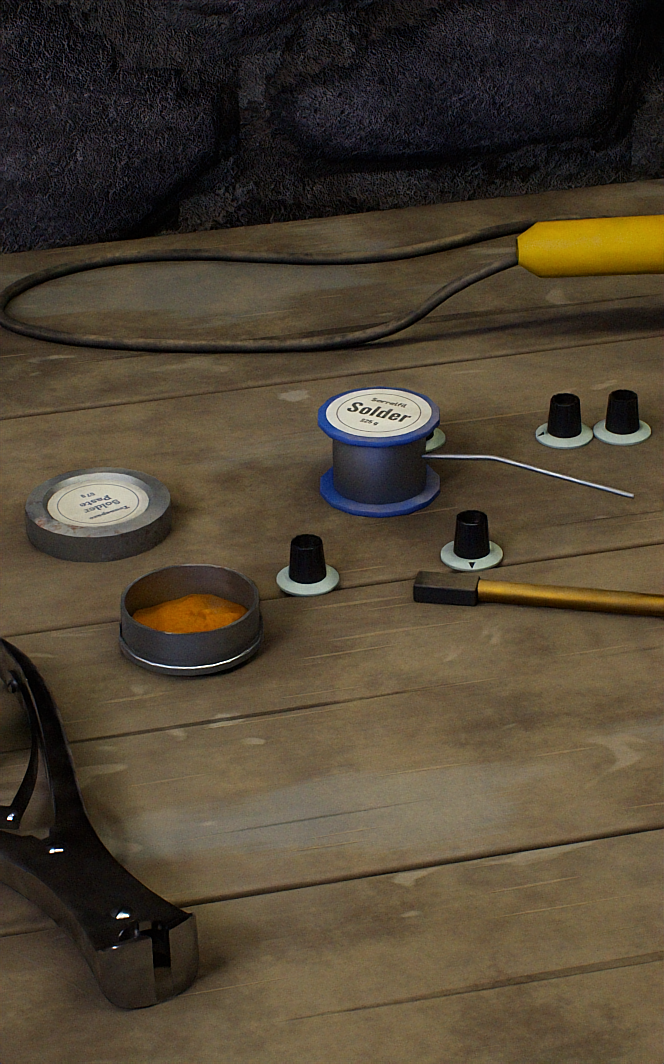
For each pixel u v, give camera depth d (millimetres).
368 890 883
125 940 821
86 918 842
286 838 910
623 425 1154
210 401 1200
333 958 853
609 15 1379
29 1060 814
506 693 985
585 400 1192
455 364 1227
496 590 1036
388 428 1094
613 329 1255
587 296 1288
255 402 1198
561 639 1017
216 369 1228
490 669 1000
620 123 1434
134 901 850
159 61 1349
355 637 1022
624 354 1232
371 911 874
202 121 1363
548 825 913
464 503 1112
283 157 1398
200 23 1349
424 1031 821
